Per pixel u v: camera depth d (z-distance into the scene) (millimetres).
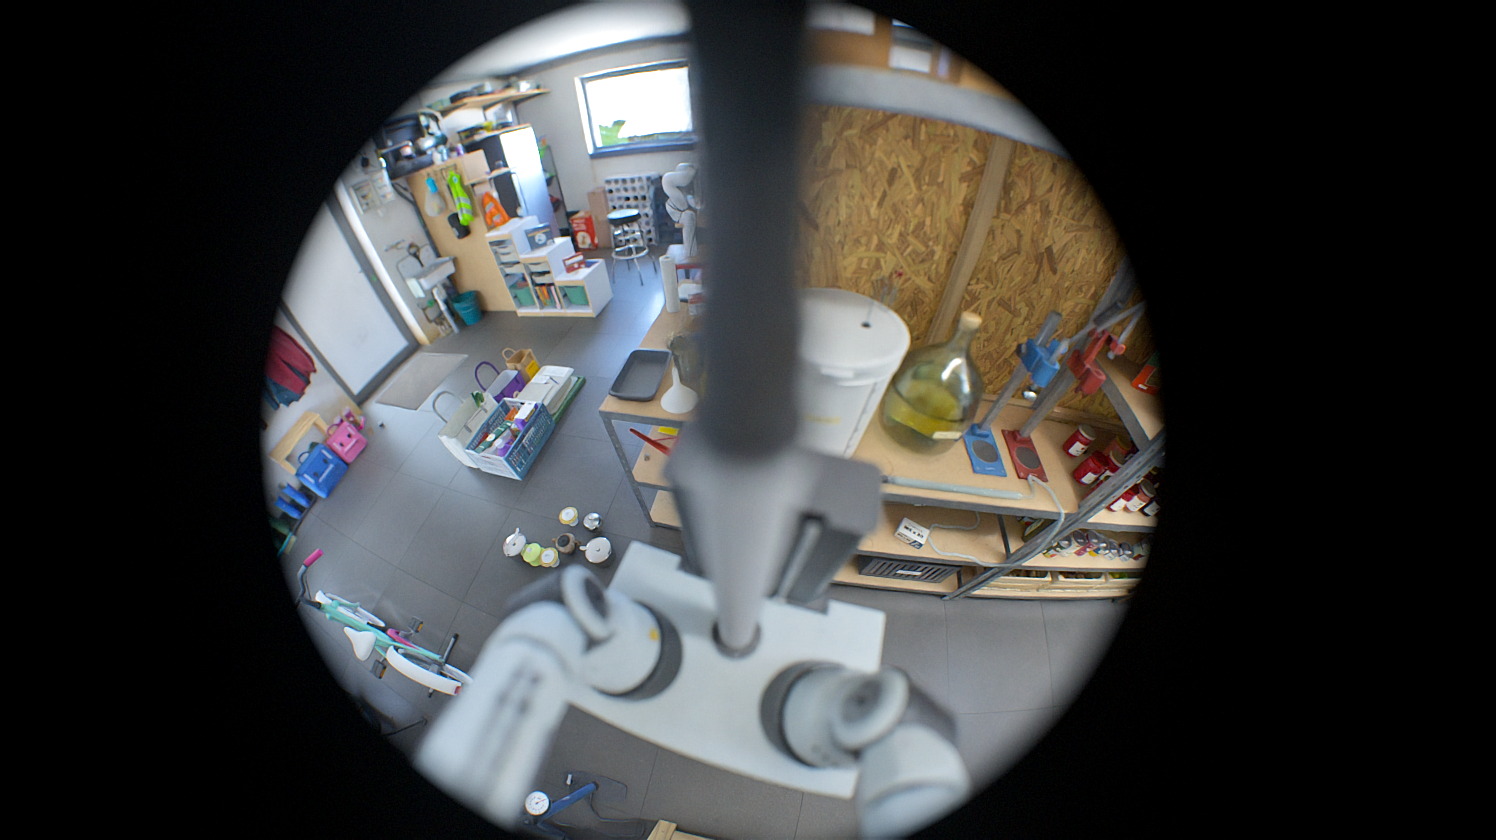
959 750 994
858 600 1492
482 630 1436
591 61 2968
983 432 940
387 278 2624
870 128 628
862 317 747
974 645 1278
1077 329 809
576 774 1036
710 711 474
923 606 1436
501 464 1936
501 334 3232
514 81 3159
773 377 89
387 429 2418
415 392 2722
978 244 723
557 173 4166
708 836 889
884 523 1224
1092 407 984
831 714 351
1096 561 991
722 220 60
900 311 967
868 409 761
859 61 293
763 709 460
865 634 537
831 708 361
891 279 901
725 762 421
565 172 4145
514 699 232
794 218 59
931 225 757
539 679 260
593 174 4130
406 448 2261
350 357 2516
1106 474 807
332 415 2284
